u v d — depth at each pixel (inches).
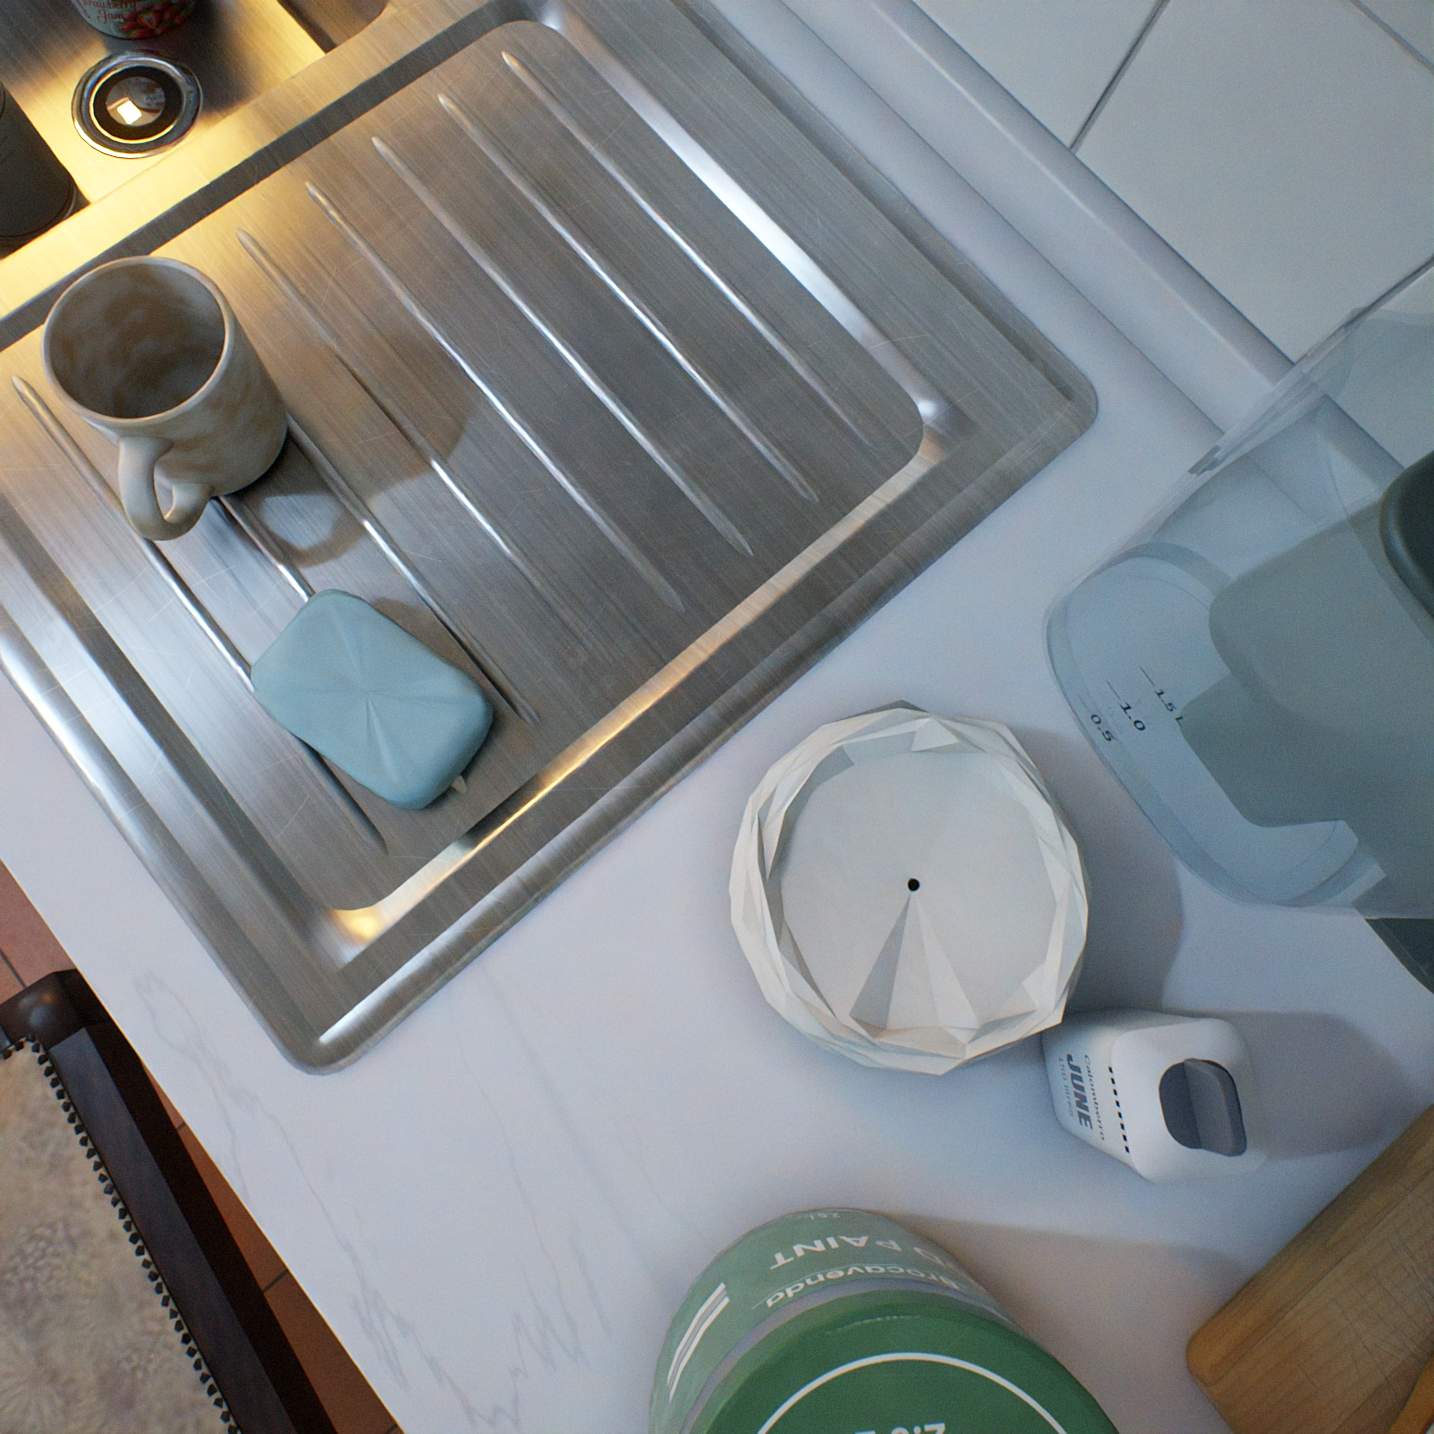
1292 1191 19.60
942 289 23.80
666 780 20.81
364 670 20.07
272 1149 19.06
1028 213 23.64
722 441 22.95
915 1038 17.81
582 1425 18.22
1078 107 21.64
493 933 20.00
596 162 24.52
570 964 20.04
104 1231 34.43
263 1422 33.49
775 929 18.09
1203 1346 18.50
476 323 23.39
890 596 21.99
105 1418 32.81
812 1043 19.88
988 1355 14.35
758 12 25.54
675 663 21.64
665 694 21.29
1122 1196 19.45
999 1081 19.85
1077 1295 19.02
